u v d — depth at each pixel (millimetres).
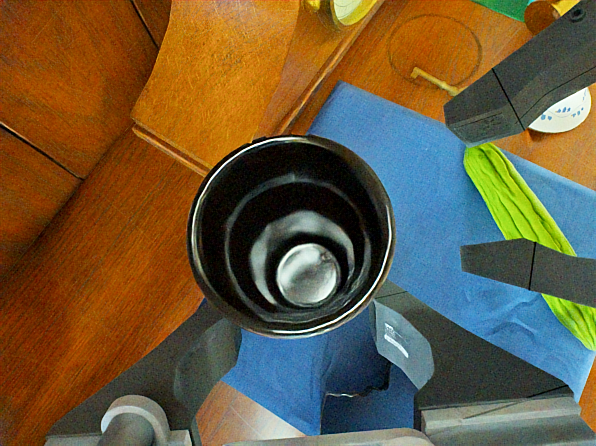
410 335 139
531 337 300
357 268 185
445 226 331
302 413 296
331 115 371
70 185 357
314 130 367
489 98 130
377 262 131
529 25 377
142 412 96
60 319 332
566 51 116
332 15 290
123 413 96
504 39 383
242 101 312
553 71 121
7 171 295
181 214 353
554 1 347
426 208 337
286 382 303
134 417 95
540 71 121
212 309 163
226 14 296
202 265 136
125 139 381
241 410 301
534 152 346
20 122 283
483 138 149
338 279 286
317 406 297
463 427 96
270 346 312
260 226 206
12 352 327
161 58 332
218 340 155
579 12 114
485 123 137
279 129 344
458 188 340
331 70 366
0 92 259
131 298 333
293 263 291
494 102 129
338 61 370
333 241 264
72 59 292
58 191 349
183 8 312
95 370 317
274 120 331
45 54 272
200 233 141
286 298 285
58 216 361
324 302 282
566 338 298
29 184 318
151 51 356
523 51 125
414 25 396
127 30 321
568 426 93
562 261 108
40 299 339
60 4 262
